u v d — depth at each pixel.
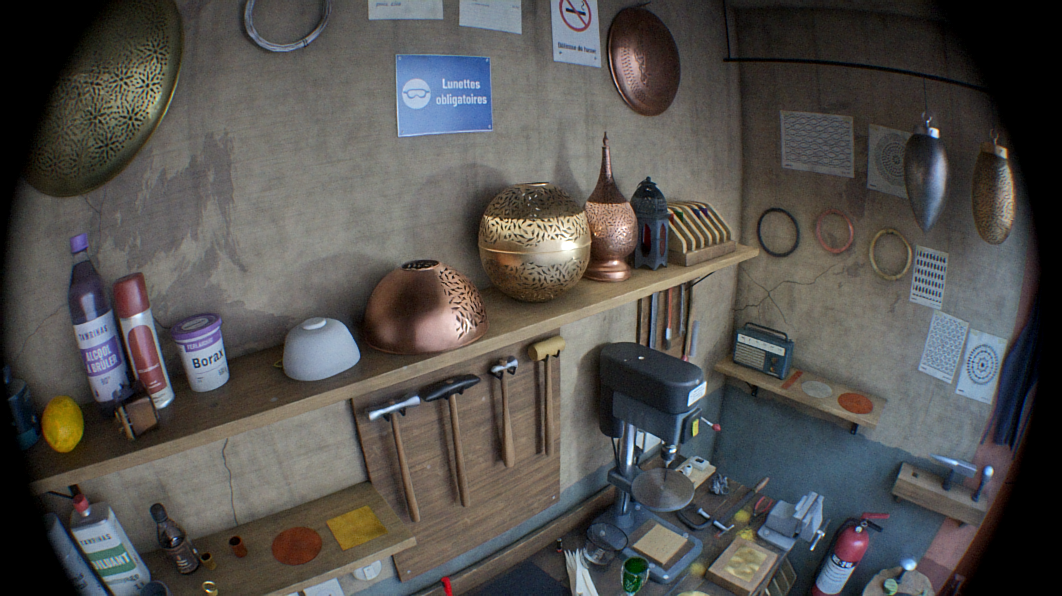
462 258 0.930
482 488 1.086
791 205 1.432
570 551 1.271
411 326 0.680
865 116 1.108
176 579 0.564
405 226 0.838
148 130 0.493
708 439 1.869
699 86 1.288
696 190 1.380
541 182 0.868
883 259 1.192
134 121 0.461
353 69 0.696
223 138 0.593
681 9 1.166
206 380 0.571
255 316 0.700
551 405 1.107
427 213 0.859
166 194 0.555
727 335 1.734
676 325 1.436
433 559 1.045
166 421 0.492
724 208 1.514
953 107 0.823
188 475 0.657
